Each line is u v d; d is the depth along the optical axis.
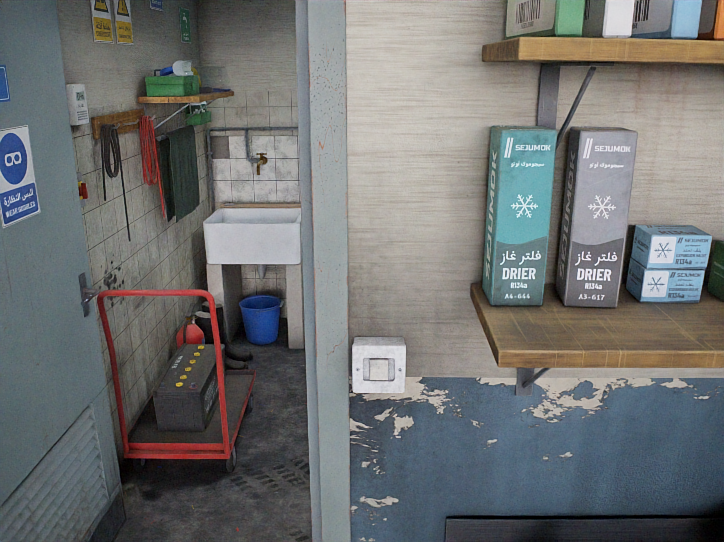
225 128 4.211
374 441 1.113
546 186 0.856
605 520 1.136
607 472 1.123
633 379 1.065
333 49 0.911
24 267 1.808
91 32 2.535
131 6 2.945
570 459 1.116
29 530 1.833
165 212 3.481
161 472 2.866
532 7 0.747
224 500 2.682
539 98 0.920
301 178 1.072
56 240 1.986
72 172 2.082
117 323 2.840
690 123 0.933
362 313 1.039
